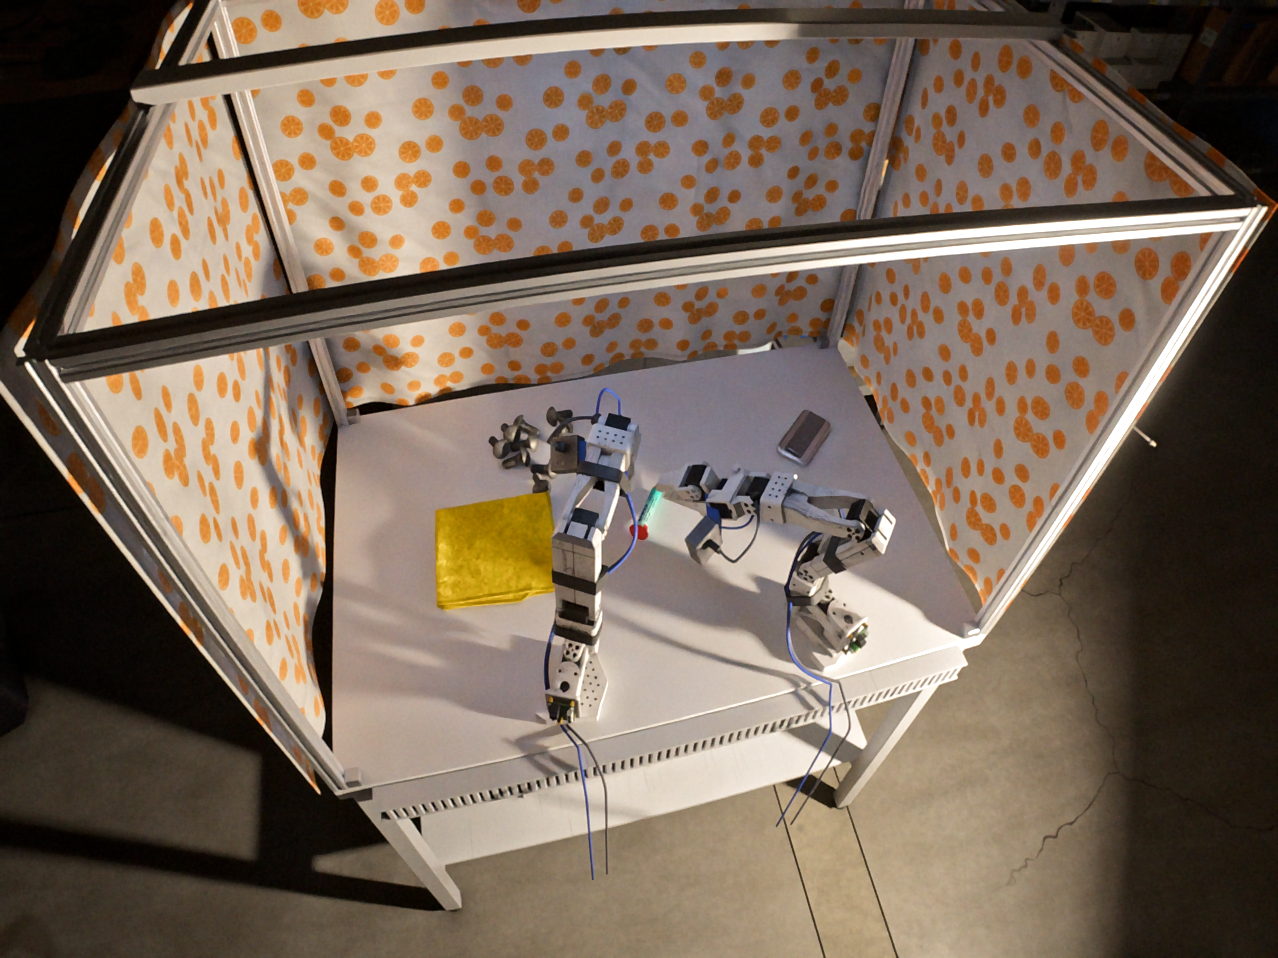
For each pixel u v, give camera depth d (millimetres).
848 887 1528
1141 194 693
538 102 977
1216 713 1780
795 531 1157
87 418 424
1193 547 2110
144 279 601
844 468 1238
